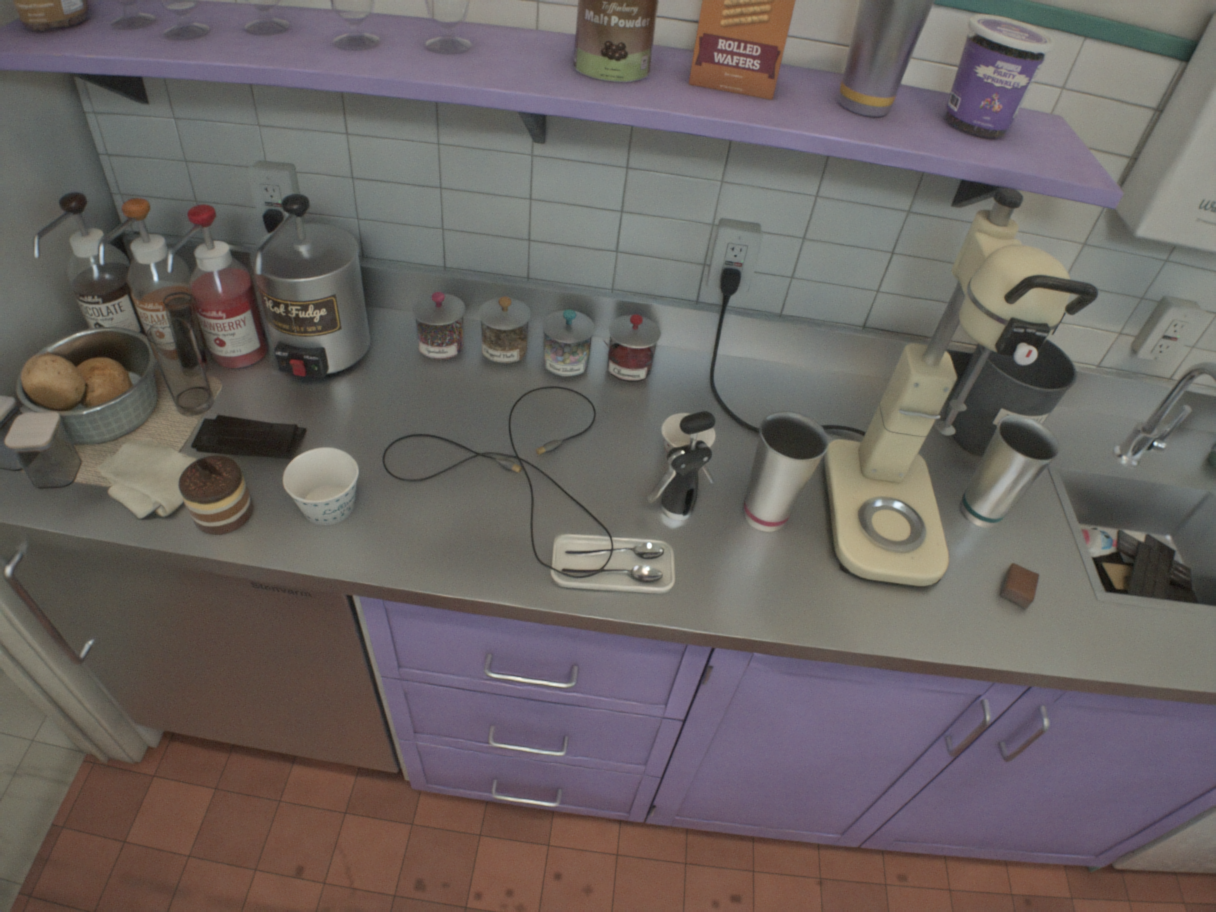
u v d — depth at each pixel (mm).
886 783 1376
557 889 1597
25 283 1170
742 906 1607
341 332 1242
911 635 1058
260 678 1336
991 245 893
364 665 1254
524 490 1169
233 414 1216
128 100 1210
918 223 1248
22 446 1004
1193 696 1045
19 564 1154
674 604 1056
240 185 1314
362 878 1568
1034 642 1068
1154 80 1035
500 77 932
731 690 1162
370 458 1181
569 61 992
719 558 1118
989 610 1099
